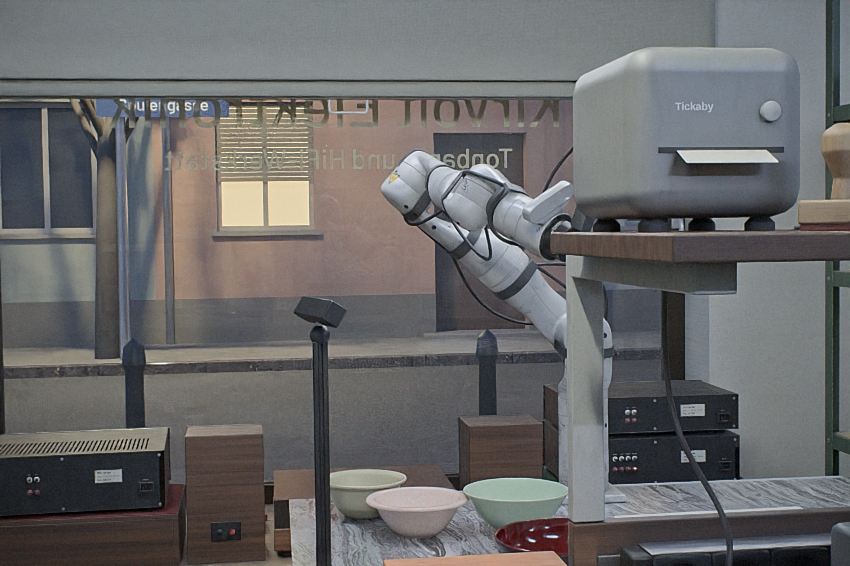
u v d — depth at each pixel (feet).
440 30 10.677
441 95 10.652
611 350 7.347
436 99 10.699
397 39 10.629
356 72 10.484
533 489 6.866
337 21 10.545
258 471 9.352
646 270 2.868
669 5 10.963
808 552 3.539
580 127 3.165
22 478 9.008
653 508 7.152
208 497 9.306
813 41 11.236
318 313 5.212
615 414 9.672
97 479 9.103
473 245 7.142
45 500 9.043
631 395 9.804
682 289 2.633
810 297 11.338
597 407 3.568
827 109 9.342
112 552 9.117
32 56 10.173
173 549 9.185
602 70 2.997
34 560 9.038
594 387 3.564
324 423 5.351
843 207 2.607
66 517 9.080
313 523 6.900
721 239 2.415
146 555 9.154
